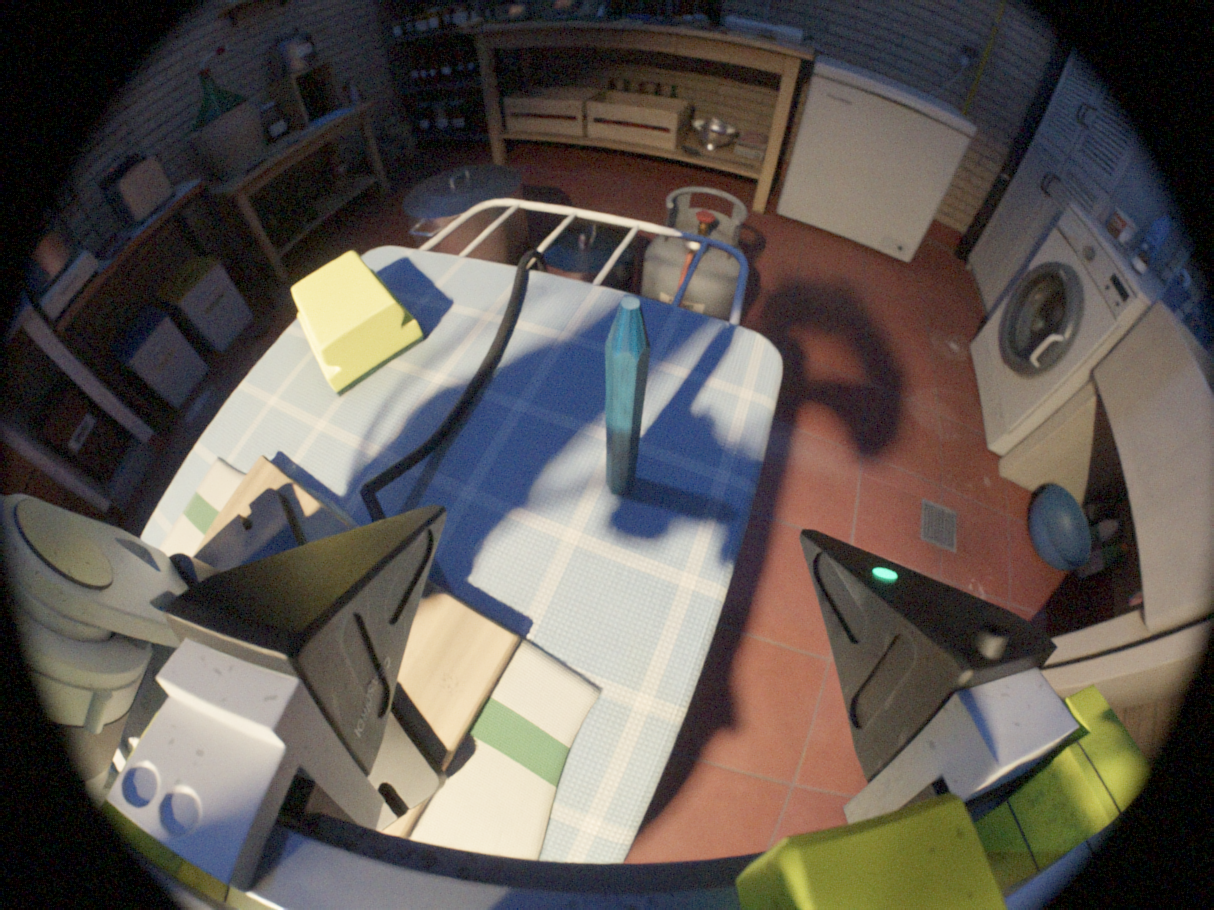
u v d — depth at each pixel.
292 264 1.802
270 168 1.342
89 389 0.819
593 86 2.087
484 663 0.167
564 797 0.149
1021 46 0.843
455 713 0.156
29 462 0.589
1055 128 0.923
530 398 0.248
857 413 1.338
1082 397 0.837
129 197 0.762
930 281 1.784
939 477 1.220
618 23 1.318
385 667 0.064
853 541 1.117
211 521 0.202
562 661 0.179
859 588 0.075
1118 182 0.627
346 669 0.051
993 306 1.549
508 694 0.170
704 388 0.254
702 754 0.858
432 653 0.168
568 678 0.174
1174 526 0.408
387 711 0.064
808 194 1.745
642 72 1.924
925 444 1.284
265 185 1.637
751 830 0.757
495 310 0.286
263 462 0.213
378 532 0.078
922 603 0.063
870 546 1.109
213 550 0.175
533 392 0.250
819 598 0.089
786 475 1.219
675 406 0.247
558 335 0.274
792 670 0.951
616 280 1.223
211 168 1.184
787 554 1.101
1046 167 1.062
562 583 0.197
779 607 1.031
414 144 2.324
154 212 0.913
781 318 1.553
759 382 0.257
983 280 1.662
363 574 0.060
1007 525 1.129
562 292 0.295
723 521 0.213
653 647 0.183
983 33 0.919
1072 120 0.792
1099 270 0.704
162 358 1.179
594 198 1.987
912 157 1.347
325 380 0.257
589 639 0.184
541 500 0.217
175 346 1.227
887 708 0.059
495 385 0.253
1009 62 0.957
